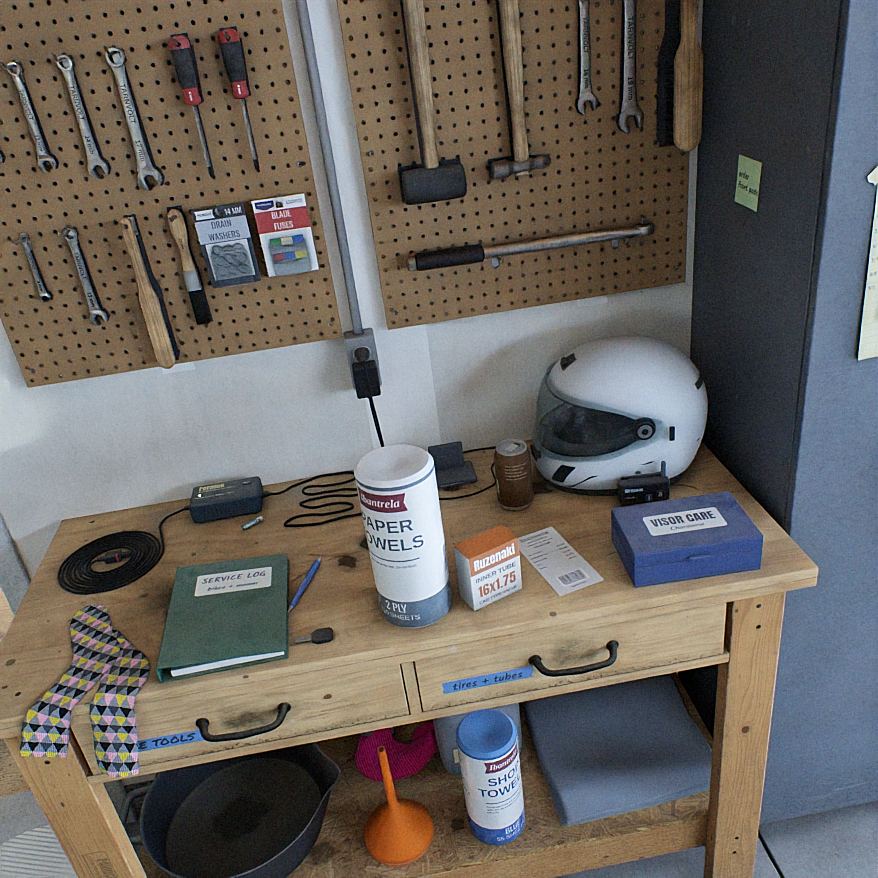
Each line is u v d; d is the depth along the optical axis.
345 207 1.427
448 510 1.499
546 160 1.384
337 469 1.670
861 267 1.157
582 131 1.399
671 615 1.282
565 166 1.423
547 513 1.452
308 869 1.592
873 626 1.503
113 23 1.230
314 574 1.374
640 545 1.233
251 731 1.217
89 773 1.278
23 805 2.125
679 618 1.287
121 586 1.407
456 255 1.423
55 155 1.303
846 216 1.118
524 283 1.513
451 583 1.310
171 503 1.642
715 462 1.535
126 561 1.476
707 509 1.295
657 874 1.766
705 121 1.415
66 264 1.384
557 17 1.311
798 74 1.117
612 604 1.220
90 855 1.355
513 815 1.556
